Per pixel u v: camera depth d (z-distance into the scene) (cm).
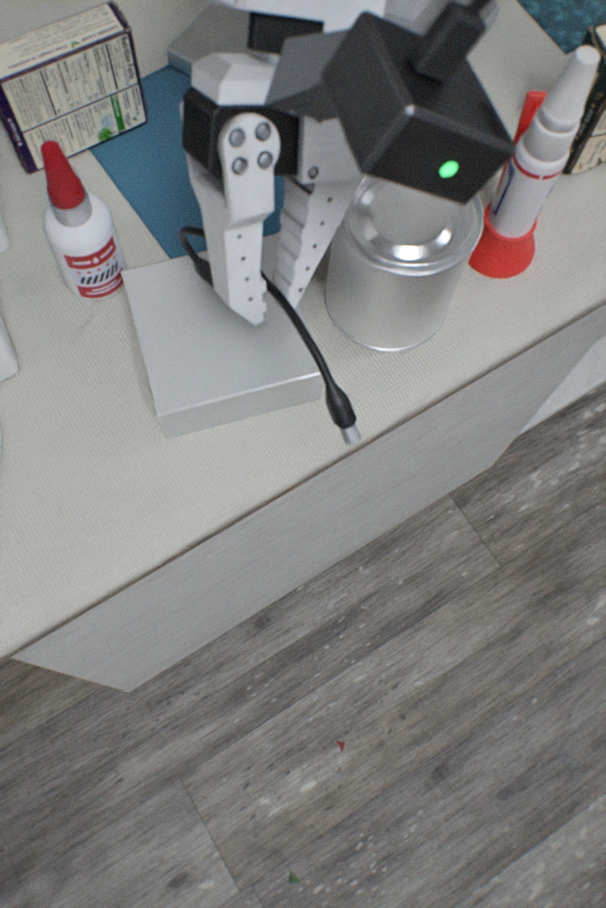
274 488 42.8
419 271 38.2
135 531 41.2
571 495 136.2
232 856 115.9
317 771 120.1
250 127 26.8
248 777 119.7
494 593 130.1
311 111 27.1
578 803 119.0
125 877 114.8
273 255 43.2
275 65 27.2
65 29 43.9
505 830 117.6
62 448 42.8
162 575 67.5
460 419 82.3
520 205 42.0
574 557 132.4
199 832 117.0
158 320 41.7
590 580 131.0
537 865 116.0
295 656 126.1
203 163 28.1
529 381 85.8
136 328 41.5
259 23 26.5
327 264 47.1
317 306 46.1
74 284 44.2
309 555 102.2
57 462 42.5
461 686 124.8
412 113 19.7
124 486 42.1
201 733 121.8
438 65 20.7
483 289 46.7
